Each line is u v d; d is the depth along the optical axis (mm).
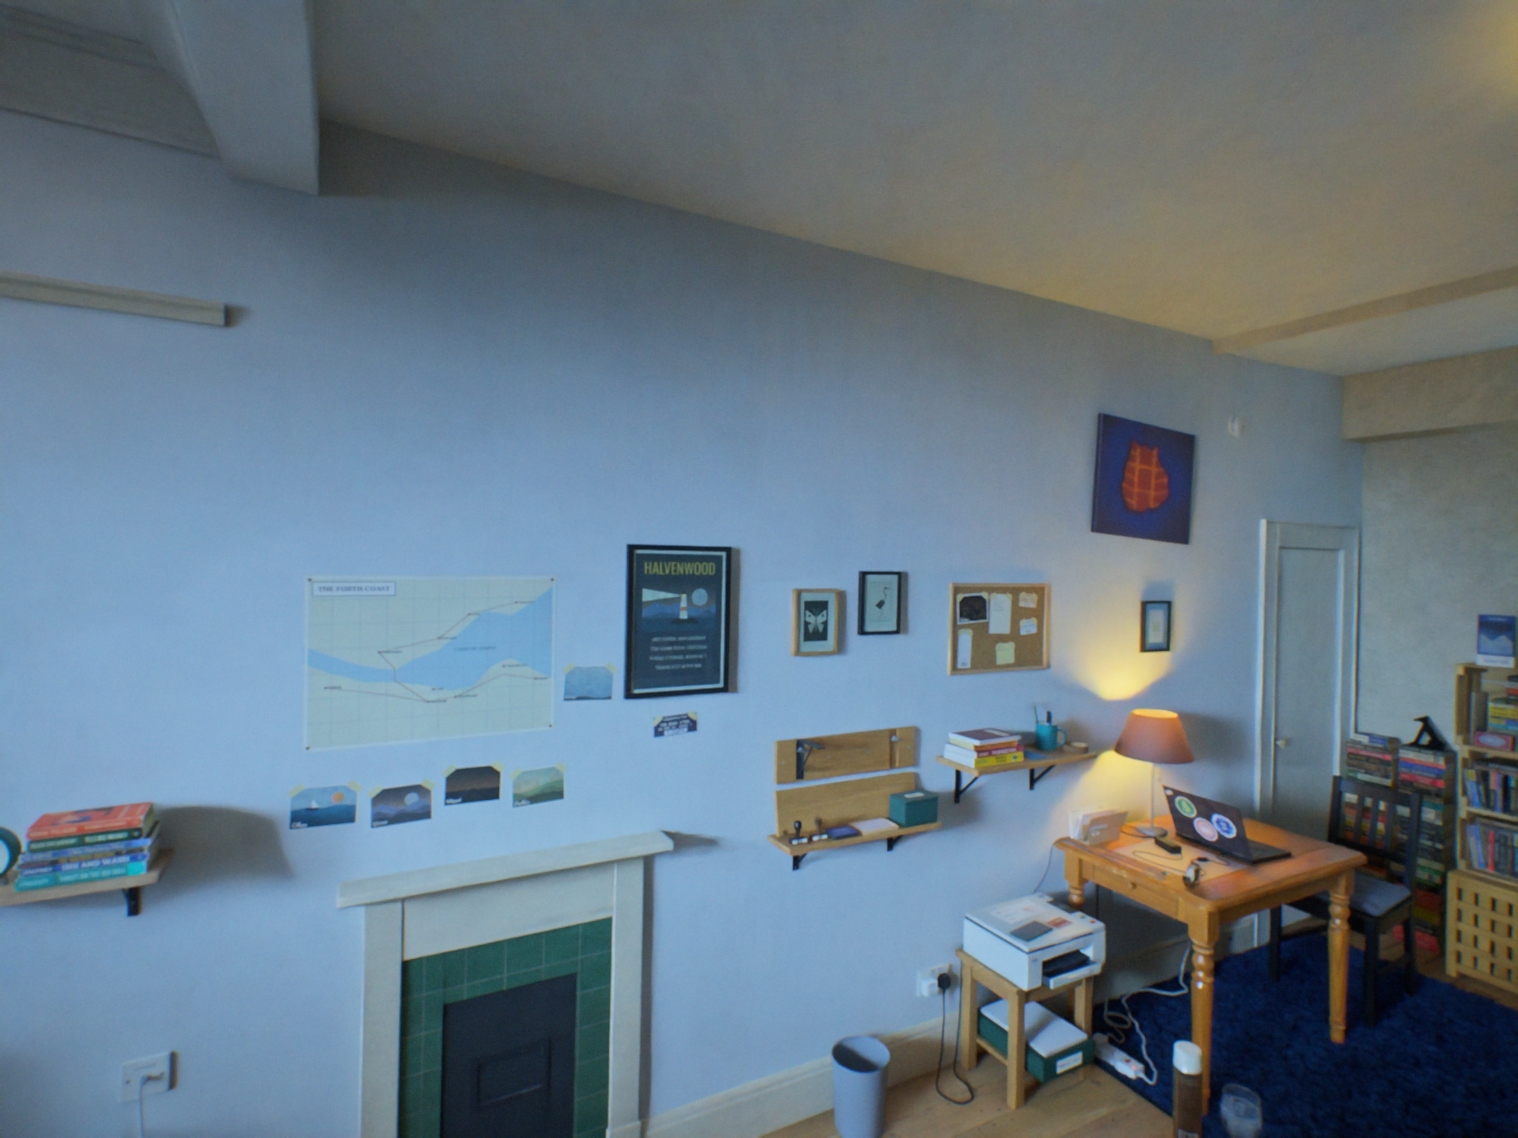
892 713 2740
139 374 1726
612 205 2227
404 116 1861
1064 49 1568
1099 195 2196
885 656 2721
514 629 2114
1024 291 2990
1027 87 1696
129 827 1614
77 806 1689
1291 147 1930
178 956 1777
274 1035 1869
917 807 2618
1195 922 2613
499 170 2079
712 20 1499
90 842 1585
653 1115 2335
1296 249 2555
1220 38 1531
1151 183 2123
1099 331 3220
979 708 2937
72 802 1685
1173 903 2705
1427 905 3821
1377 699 4161
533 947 2144
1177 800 3082
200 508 1781
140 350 1726
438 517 2020
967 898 2923
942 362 2822
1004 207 2279
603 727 2240
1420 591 4004
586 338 2197
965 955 2819
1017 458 3009
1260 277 2807
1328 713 4125
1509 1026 3176
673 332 2322
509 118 1856
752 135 1907
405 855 1997
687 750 2367
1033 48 1566
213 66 1387
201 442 1780
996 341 2946
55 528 1663
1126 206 2263
